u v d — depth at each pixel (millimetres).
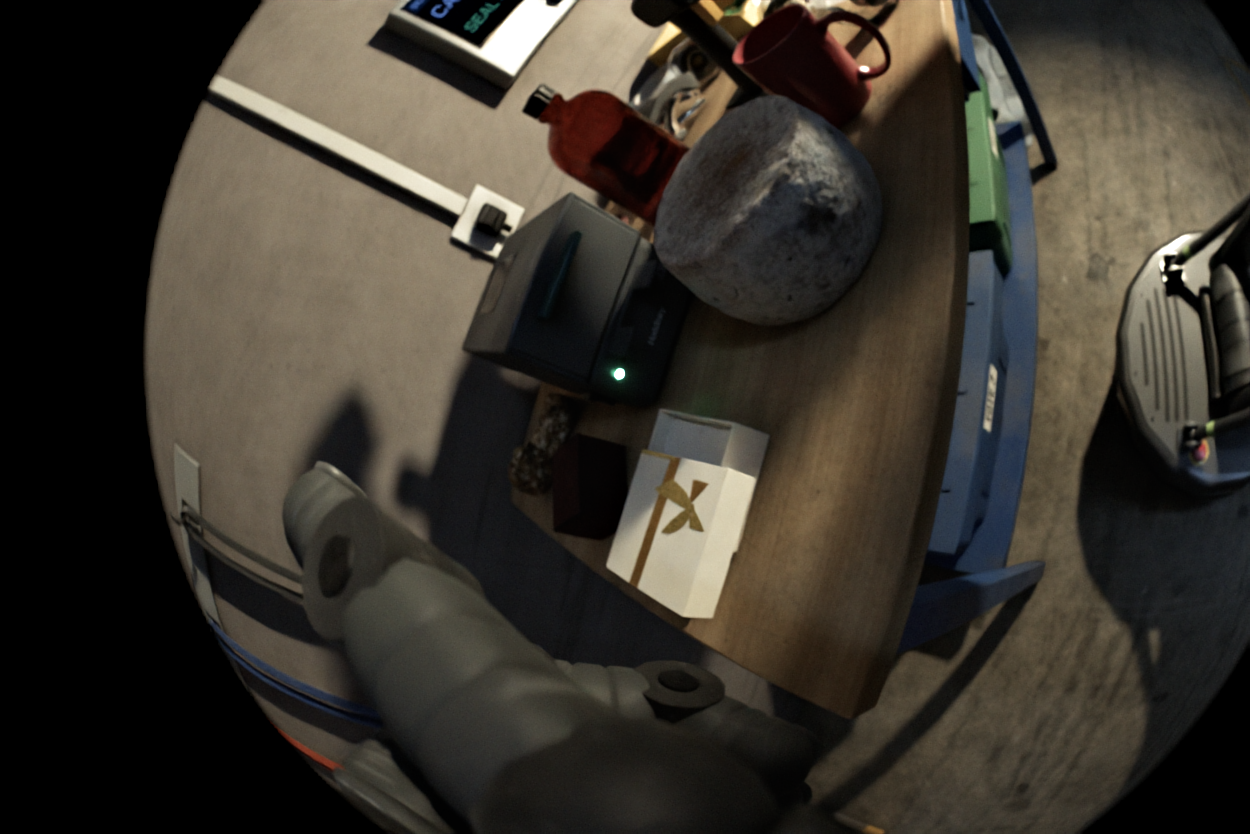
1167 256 580
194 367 249
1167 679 420
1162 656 472
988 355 662
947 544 595
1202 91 644
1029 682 697
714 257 262
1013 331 893
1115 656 574
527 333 322
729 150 287
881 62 364
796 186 241
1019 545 873
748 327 363
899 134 320
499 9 503
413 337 508
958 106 300
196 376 252
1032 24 1237
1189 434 480
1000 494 799
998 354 700
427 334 522
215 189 249
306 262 393
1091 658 617
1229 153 587
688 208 298
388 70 435
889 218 301
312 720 261
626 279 378
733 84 558
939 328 249
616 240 369
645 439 406
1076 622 690
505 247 457
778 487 289
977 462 626
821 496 265
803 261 265
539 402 612
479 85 544
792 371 316
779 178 238
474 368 569
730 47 438
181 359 224
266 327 352
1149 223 826
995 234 752
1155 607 554
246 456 317
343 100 394
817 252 264
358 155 419
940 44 317
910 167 302
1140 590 605
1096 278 926
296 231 376
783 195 241
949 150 281
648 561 256
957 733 745
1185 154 734
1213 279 463
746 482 253
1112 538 711
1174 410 537
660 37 707
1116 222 906
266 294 349
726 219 258
